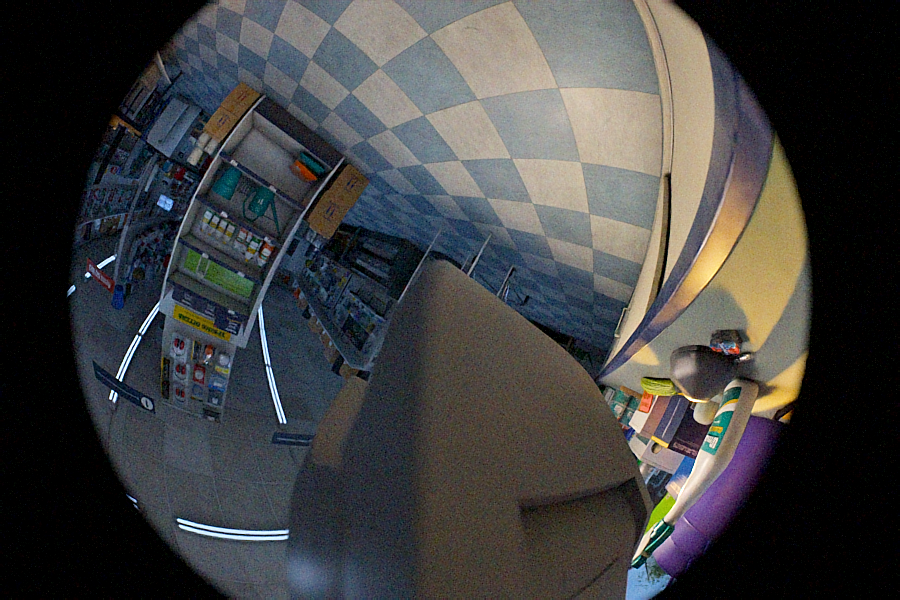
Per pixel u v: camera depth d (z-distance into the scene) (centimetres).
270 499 125.3
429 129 91.0
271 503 121.1
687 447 21.6
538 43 31.2
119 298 71.9
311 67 63.9
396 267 345.0
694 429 22.3
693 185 15.7
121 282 92.9
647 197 55.9
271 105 100.7
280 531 91.1
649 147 39.4
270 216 167.8
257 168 142.3
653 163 42.9
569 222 102.6
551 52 32.1
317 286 570.4
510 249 178.4
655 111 27.9
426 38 42.0
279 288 852.5
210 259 116.8
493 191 116.7
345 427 7.3
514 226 140.6
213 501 68.7
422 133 96.1
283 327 557.0
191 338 132.9
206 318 143.2
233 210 140.3
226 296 154.7
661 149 36.4
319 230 176.0
